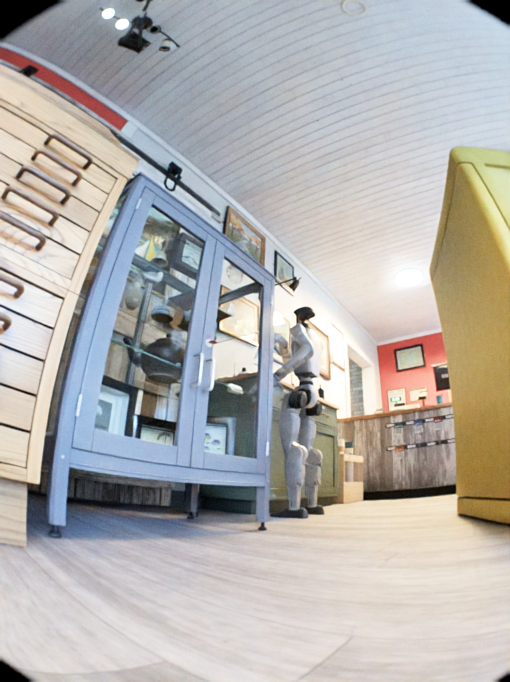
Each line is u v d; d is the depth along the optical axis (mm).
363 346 5239
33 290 519
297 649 216
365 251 3657
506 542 498
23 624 151
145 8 839
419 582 389
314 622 286
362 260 3814
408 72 1586
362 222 3222
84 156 602
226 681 150
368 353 5388
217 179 2770
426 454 2870
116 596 312
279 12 1230
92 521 859
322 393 2640
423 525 994
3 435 422
